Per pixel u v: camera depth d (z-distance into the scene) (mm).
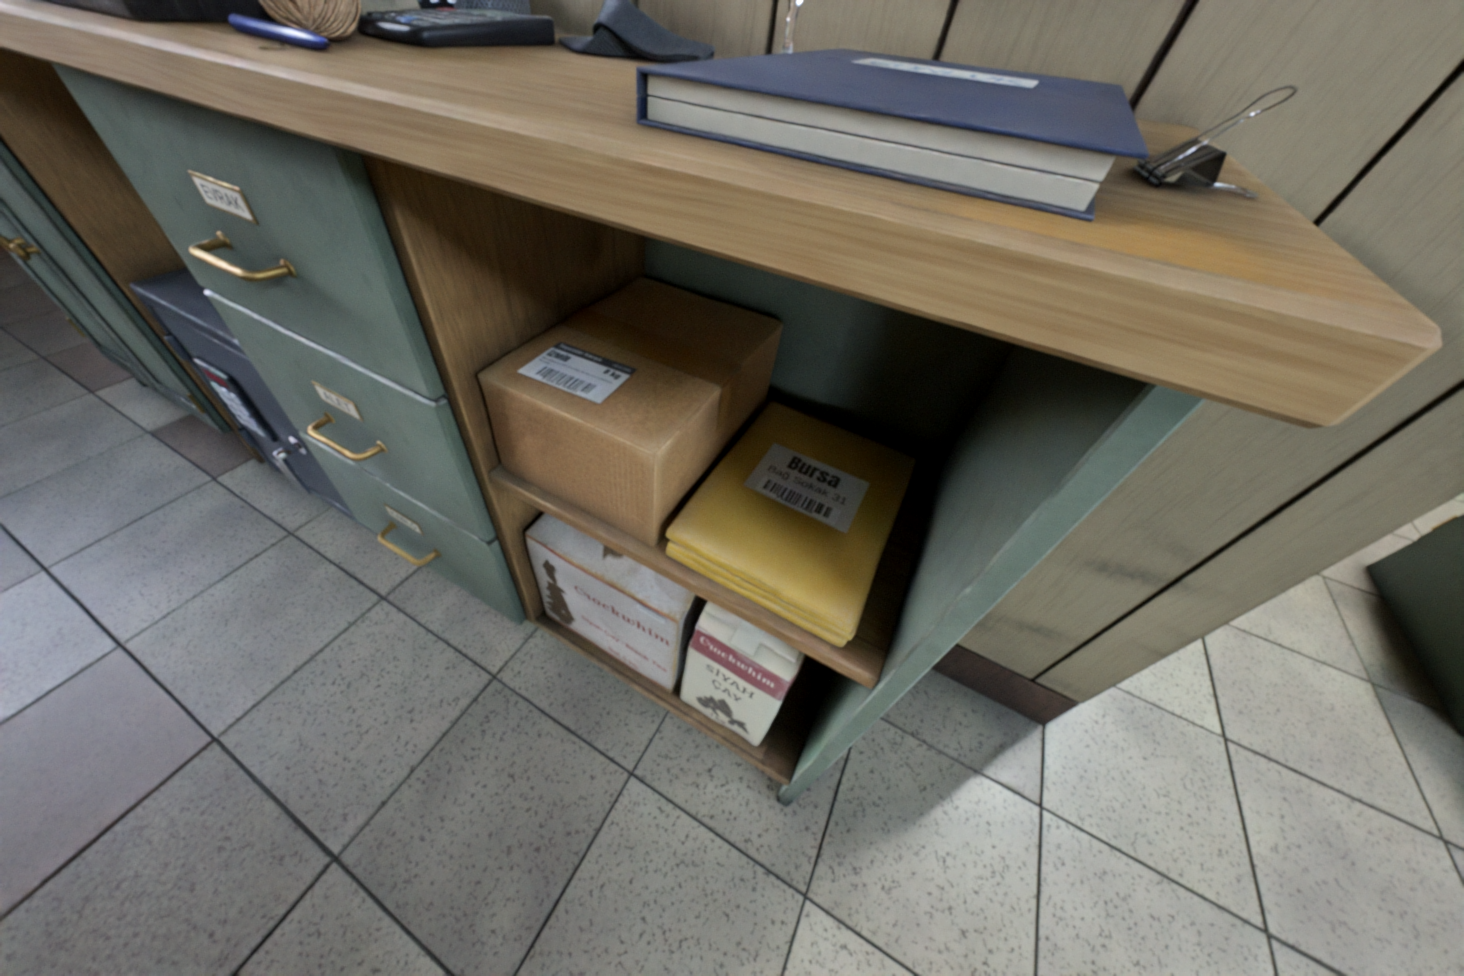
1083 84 319
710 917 666
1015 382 440
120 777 730
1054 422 292
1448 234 350
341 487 869
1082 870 731
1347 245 376
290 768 753
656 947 641
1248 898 722
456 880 674
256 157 387
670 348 541
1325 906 721
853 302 582
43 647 853
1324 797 826
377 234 380
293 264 462
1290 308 137
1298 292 139
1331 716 927
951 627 341
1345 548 493
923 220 168
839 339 618
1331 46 328
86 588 935
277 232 441
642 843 718
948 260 170
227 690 825
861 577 461
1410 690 976
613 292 656
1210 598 590
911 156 192
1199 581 584
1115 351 162
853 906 684
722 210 199
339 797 731
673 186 204
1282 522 506
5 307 1592
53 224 785
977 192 185
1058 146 169
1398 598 1106
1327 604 1113
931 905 691
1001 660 827
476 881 675
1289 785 835
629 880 687
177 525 1049
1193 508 539
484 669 885
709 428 517
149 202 542
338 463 788
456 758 778
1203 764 850
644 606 618
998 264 164
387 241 388
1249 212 199
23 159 730
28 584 932
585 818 734
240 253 505
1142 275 148
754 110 212
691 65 240
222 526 1055
